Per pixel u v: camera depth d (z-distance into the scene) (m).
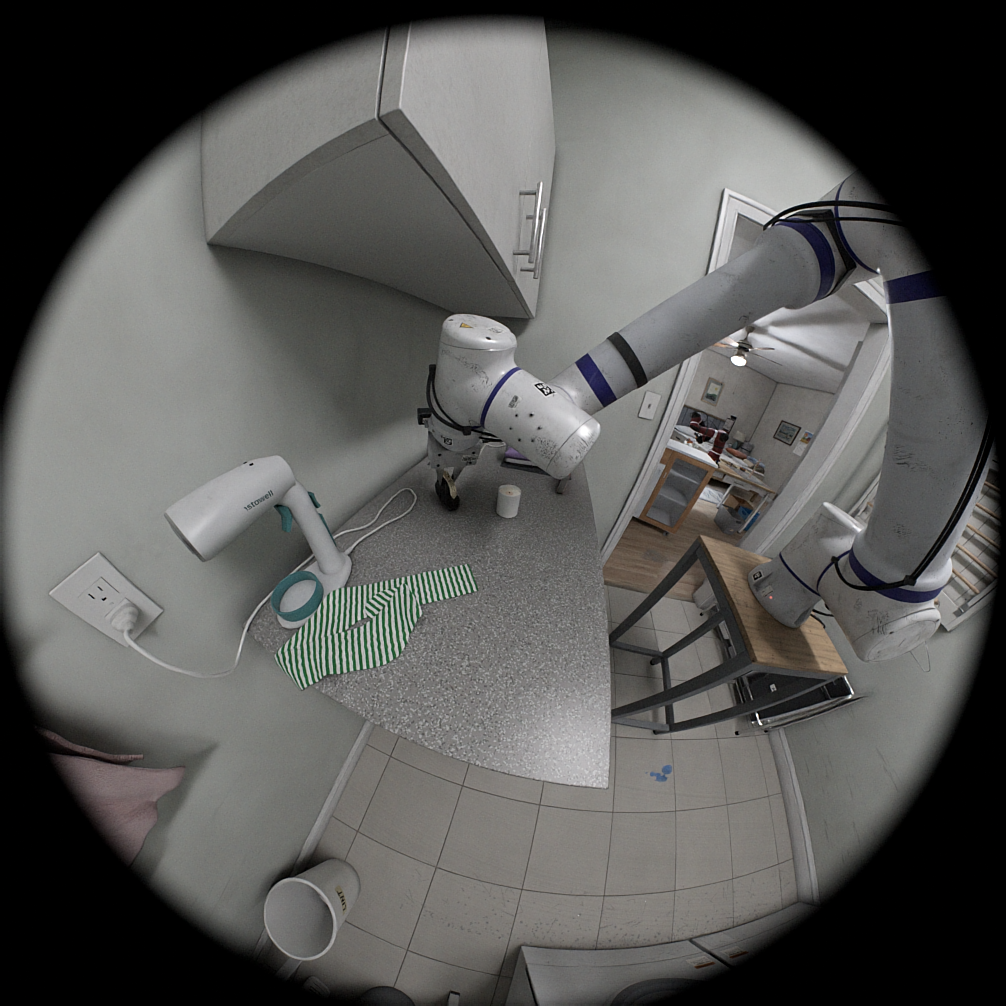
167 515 0.109
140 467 0.106
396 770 0.617
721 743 0.641
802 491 0.676
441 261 0.274
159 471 0.128
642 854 0.352
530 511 0.582
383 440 0.568
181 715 0.131
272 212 0.081
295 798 0.305
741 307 0.154
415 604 0.329
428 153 0.066
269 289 0.173
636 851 0.366
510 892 0.293
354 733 0.611
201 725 0.156
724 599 0.411
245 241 0.101
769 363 2.404
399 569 0.398
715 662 1.007
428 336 0.599
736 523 2.063
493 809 0.541
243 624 0.251
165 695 0.118
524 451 0.286
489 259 0.265
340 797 0.480
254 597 0.285
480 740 0.205
